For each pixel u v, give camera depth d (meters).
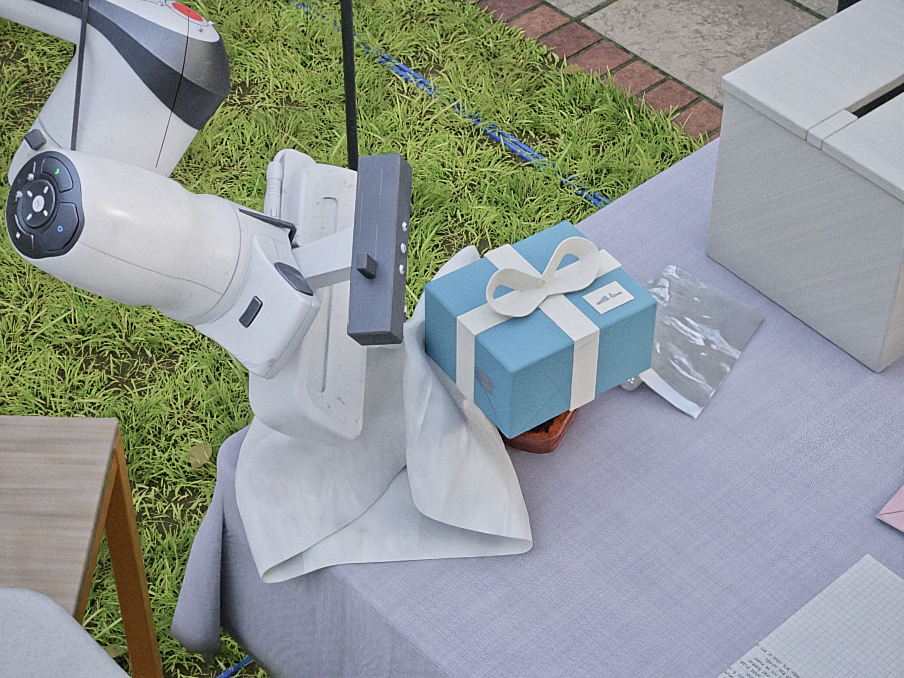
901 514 1.435
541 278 1.336
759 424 1.513
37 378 2.580
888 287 1.494
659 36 3.207
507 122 3.004
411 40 3.185
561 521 1.438
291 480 1.432
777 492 1.460
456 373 1.362
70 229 1.158
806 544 1.422
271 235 1.259
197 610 1.564
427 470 1.386
